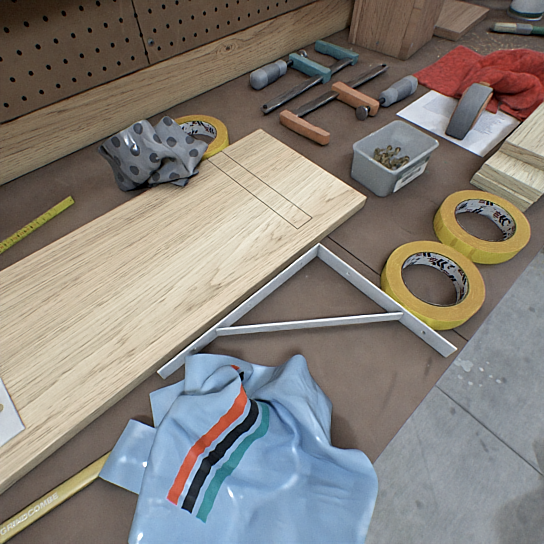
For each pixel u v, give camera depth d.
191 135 0.594
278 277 0.400
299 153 0.565
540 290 1.468
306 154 0.564
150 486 0.268
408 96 0.663
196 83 0.644
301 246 0.431
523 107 0.603
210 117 0.582
